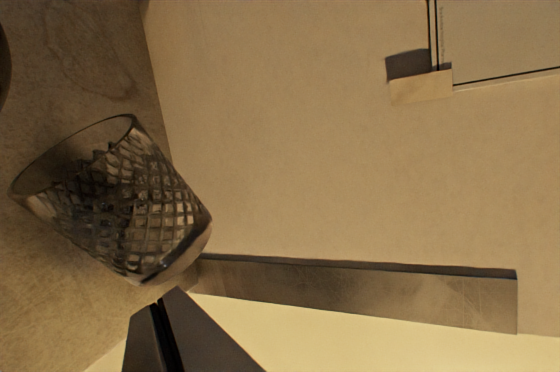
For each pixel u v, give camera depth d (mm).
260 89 254
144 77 277
